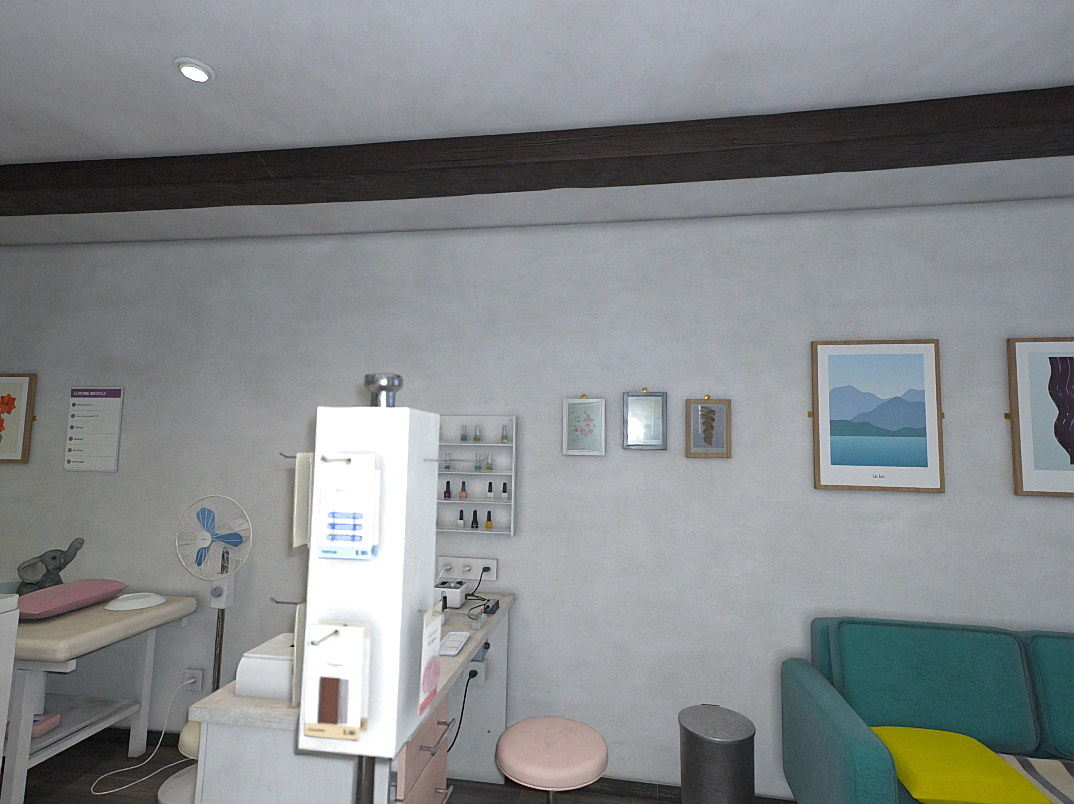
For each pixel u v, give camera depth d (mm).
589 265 2524
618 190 2217
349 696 791
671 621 2343
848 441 2273
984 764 1600
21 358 2957
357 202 2374
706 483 2366
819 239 2377
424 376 2604
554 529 2450
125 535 2777
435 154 1871
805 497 2301
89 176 2082
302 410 2686
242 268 2800
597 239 2528
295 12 1356
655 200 2299
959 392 2245
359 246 2711
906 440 2240
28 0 1354
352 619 845
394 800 1558
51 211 2305
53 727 2303
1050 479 2153
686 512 2369
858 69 1518
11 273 3010
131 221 2644
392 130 1835
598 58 1485
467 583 2320
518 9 1328
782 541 2301
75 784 2358
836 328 2337
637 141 1769
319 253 2741
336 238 2733
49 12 1388
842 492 2281
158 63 1552
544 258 2560
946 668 1926
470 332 2586
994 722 1883
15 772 2062
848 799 1569
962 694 1910
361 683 815
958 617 2181
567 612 2412
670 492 2386
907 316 2298
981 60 1485
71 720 2371
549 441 2486
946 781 1548
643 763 2315
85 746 2647
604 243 2522
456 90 1626
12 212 2331
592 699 2367
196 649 2668
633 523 2400
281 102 1704
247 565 2664
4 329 2987
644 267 2484
